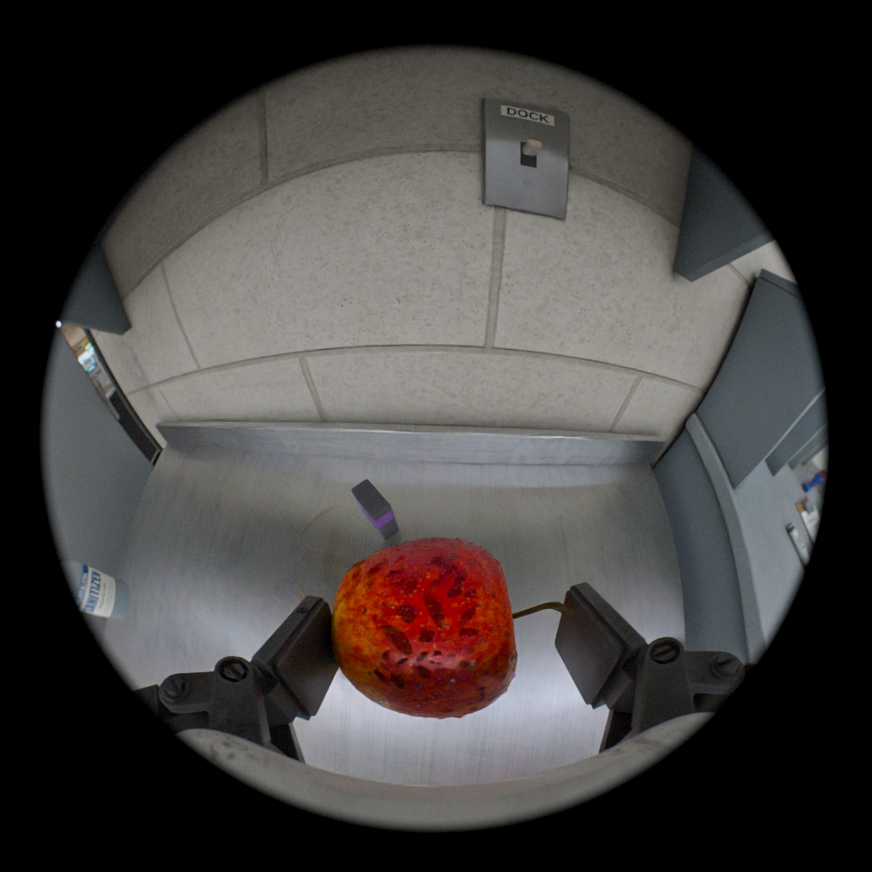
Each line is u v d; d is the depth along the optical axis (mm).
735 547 124
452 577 64
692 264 98
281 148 74
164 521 255
